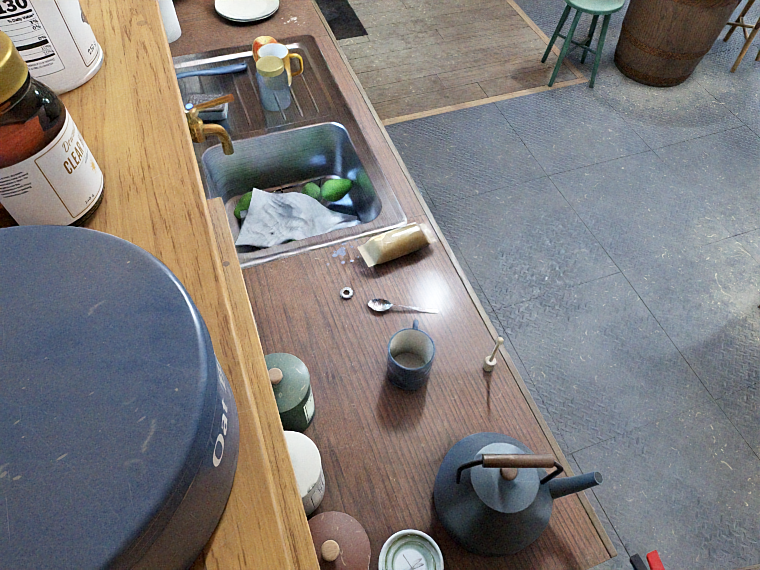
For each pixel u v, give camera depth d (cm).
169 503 17.0
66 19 36.3
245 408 25.6
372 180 125.2
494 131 274.0
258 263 110.6
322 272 110.1
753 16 345.6
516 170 258.2
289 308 105.0
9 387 18.1
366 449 89.7
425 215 119.8
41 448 17.0
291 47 155.8
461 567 80.1
